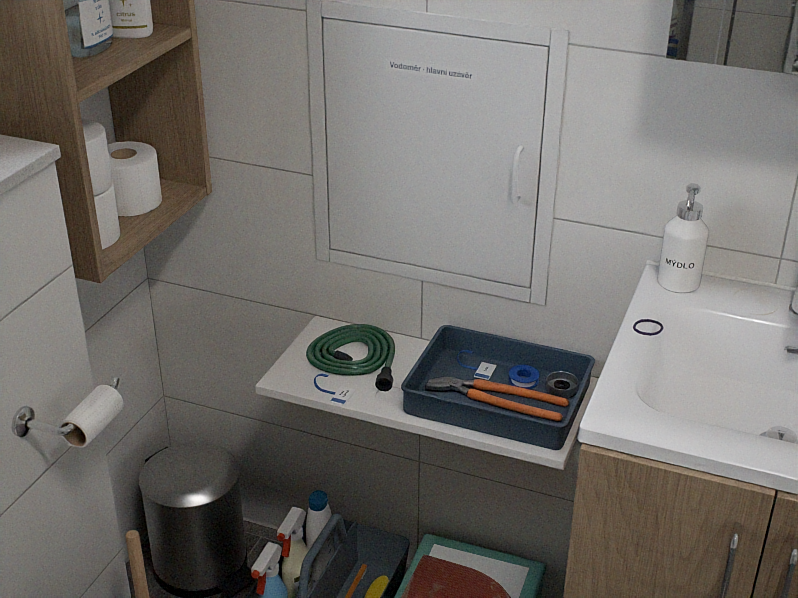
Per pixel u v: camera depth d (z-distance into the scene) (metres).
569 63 1.716
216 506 2.231
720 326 1.710
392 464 2.281
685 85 1.666
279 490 2.448
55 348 1.723
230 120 2.005
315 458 2.356
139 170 1.910
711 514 1.443
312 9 1.830
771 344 1.690
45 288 1.669
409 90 1.836
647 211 1.791
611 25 1.663
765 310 1.710
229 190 2.086
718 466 1.414
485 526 2.270
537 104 1.764
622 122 1.732
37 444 1.728
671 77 1.668
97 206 1.802
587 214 1.833
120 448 2.310
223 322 2.259
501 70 1.758
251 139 2.009
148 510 2.254
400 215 1.965
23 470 1.708
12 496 1.695
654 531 1.492
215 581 2.326
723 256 1.780
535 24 1.705
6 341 1.607
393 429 2.232
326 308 2.140
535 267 1.916
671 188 1.756
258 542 2.474
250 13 1.881
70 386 1.781
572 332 1.959
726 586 1.449
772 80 1.615
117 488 2.330
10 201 1.555
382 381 1.953
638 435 1.449
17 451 1.684
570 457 2.099
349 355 2.042
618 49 1.677
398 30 1.790
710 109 1.670
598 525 1.524
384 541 2.374
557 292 1.929
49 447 1.760
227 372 2.326
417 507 2.316
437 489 2.269
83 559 1.921
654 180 1.760
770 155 1.671
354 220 2.007
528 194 1.850
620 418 1.479
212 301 2.242
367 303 2.097
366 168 1.943
